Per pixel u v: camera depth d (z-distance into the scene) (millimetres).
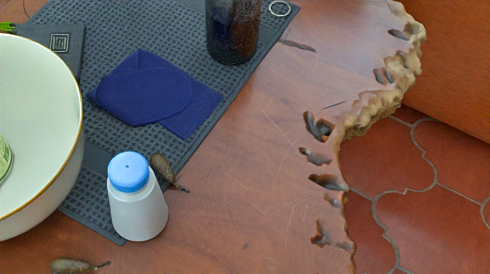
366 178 1540
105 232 608
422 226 1468
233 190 643
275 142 679
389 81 742
